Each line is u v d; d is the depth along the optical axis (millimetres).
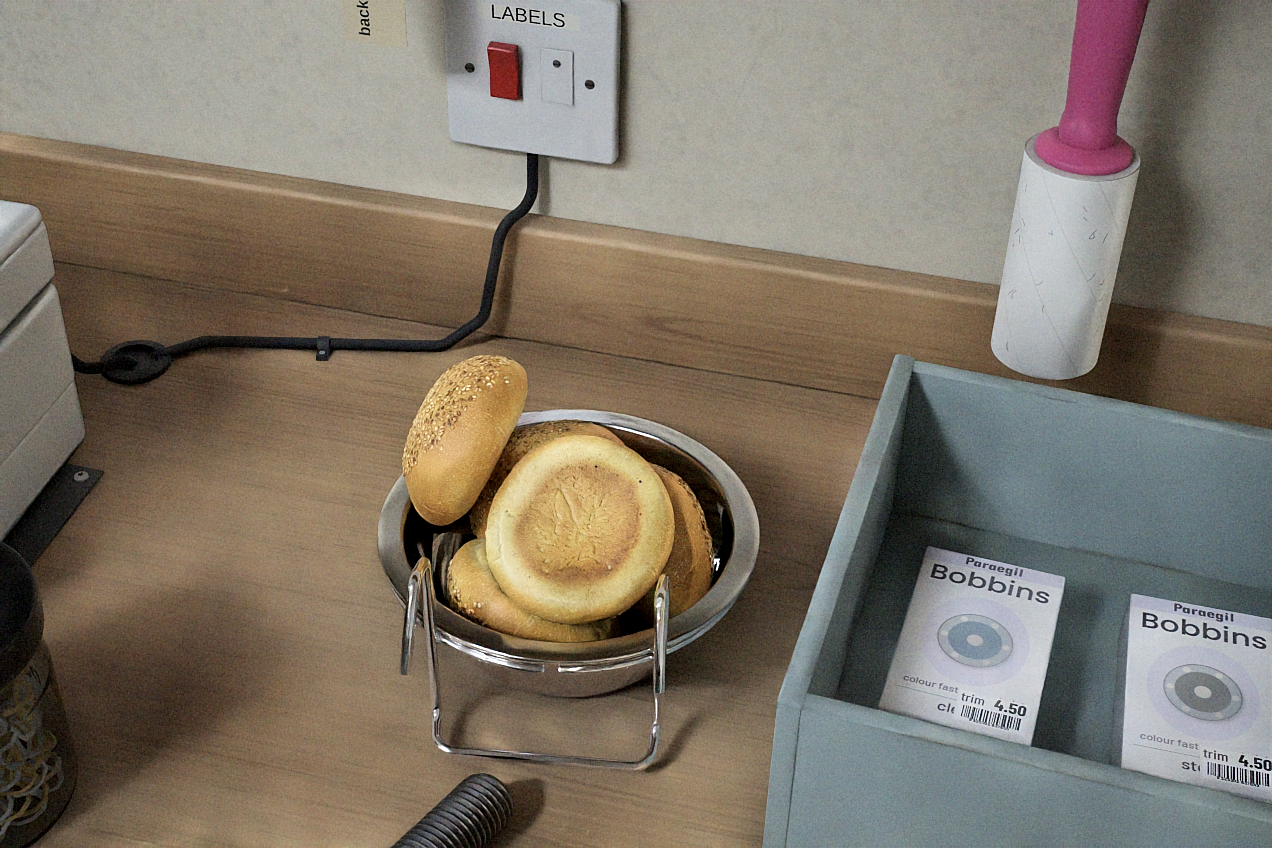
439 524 742
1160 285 855
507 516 702
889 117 838
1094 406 767
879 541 802
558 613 695
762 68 839
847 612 720
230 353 932
